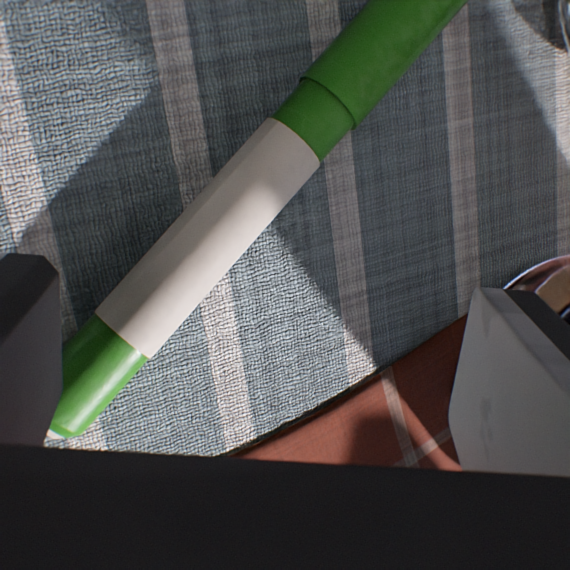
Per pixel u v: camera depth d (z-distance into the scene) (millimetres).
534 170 208
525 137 203
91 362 152
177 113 161
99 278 163
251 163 157
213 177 168
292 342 188
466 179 198
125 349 153
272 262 180
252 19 163
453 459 222
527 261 215
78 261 160
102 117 155
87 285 162
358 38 161
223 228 156
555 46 200
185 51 158
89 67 151
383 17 161
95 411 155
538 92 201
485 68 192
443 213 198
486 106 195
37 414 90
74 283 161
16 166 150
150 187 163
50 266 95
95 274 162
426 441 215
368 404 202
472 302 101
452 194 198
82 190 157
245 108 167
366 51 160
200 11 158
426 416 212
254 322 182
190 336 176
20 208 152
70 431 153
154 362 174
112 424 173
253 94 167
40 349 89
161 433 179
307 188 179
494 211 205
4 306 79
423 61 184
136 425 176
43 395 92
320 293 188
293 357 189
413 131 188
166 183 164
